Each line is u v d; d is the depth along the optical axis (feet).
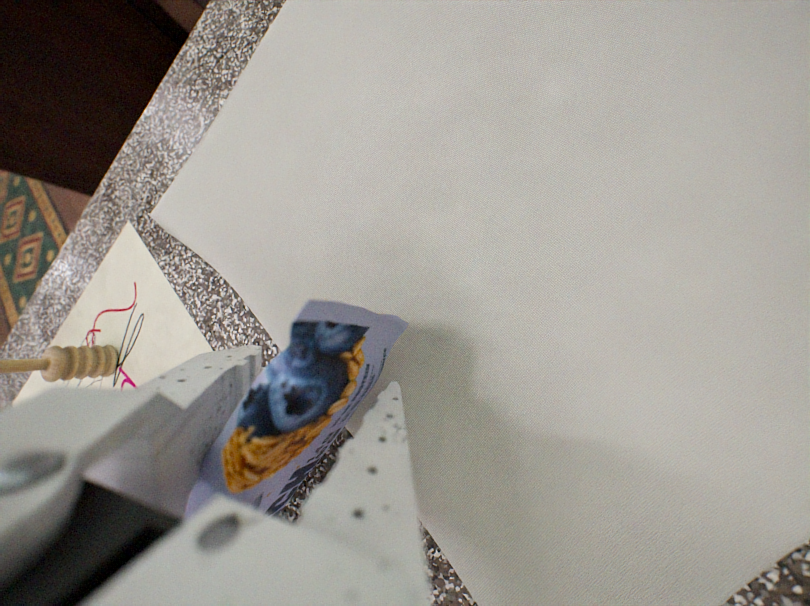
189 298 0.537
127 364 0.577
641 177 0.309
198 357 0.305
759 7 0.290
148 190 0.619
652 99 0.313
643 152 0.310
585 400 0.304
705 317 0.278
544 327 0.324
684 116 0.301
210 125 0.571
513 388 0.329
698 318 0.280
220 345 0.497
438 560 0.338
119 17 1.603
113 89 1.785
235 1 0.587
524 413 0.322
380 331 0.312
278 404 0.220
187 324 0.530
